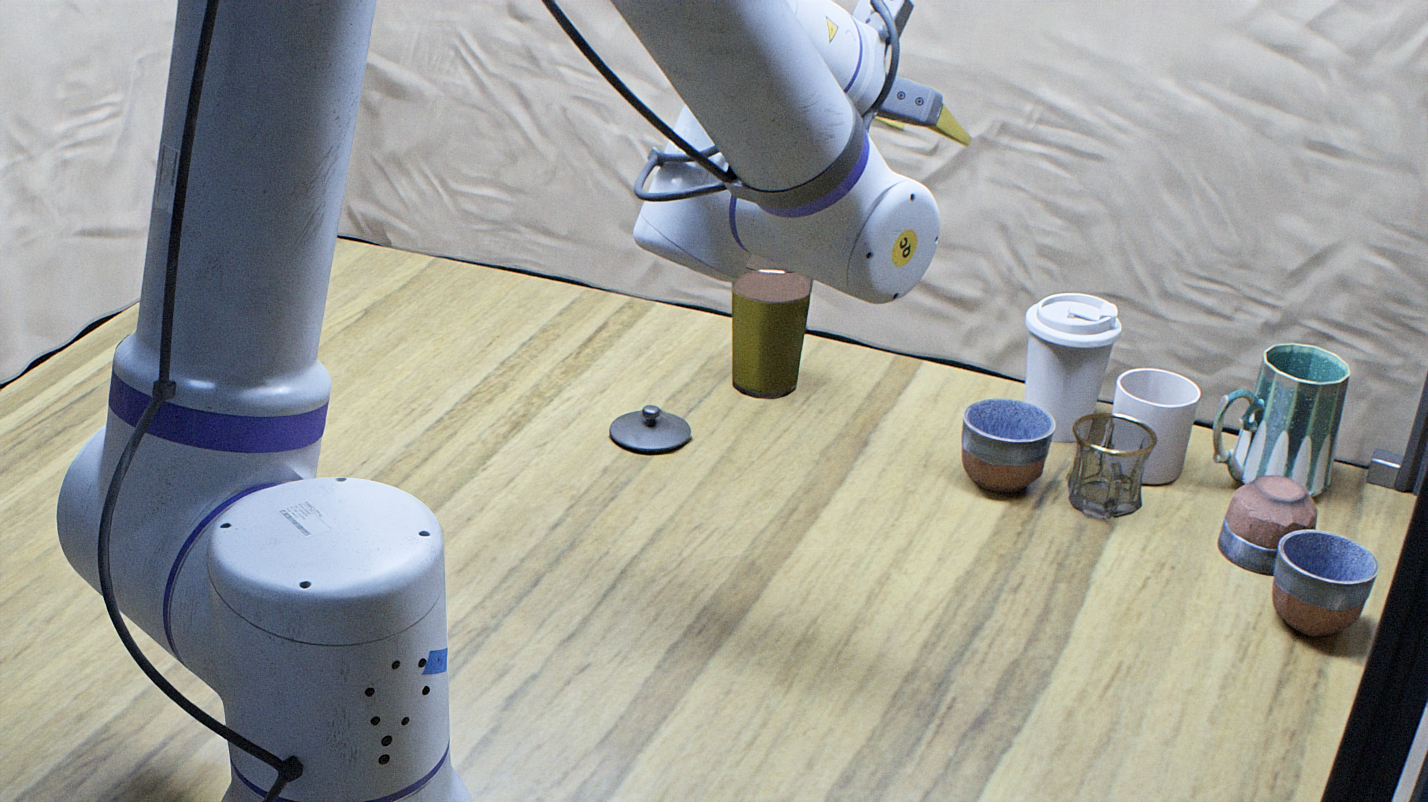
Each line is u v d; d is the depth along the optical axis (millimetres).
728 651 1578
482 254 2230
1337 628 1526
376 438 1905
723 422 1892
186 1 1170
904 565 1667
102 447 1373
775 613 1619
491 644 1607
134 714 1560
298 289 1250
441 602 1231
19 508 1841
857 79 1494
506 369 2010
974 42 1761
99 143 2063
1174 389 1753
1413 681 754
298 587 1173
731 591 1649
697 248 1492
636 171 2046
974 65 1775
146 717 1556
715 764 1461
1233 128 1661
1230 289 1754
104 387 2036
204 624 1262
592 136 2053
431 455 1871
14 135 1949
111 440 1321
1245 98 1639
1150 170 1729
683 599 1644
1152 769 1424
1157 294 1798
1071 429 1817
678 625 1613
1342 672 1507
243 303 1239
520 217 2175
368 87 2174
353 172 2264
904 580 1648
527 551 1720
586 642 1601
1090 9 1672
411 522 1225
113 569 1349
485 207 2190
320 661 1196
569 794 1444
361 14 1171
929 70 1799
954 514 1731
